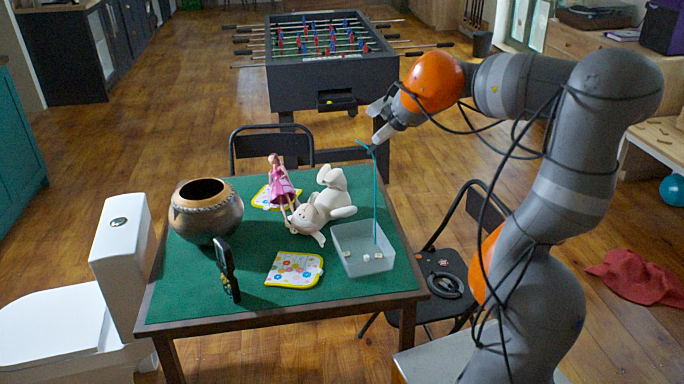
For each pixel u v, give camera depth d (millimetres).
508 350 999
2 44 4345
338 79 2787
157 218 3031
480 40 5589
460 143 3807
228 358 2092
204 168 3576
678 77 2911
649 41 3008
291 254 1505
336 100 2843
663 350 2059
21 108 3117
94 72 4661
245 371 2032
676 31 2798
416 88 1100
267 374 2016
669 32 2834
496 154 3631
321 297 1350
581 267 2525
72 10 4367
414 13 7845
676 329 2154
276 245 1558
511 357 991
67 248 2794
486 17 6028
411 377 1242
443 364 1273
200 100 4790
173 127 4239
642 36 3069
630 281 2413
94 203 3204
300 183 1889
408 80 1119
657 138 2757
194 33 7204
